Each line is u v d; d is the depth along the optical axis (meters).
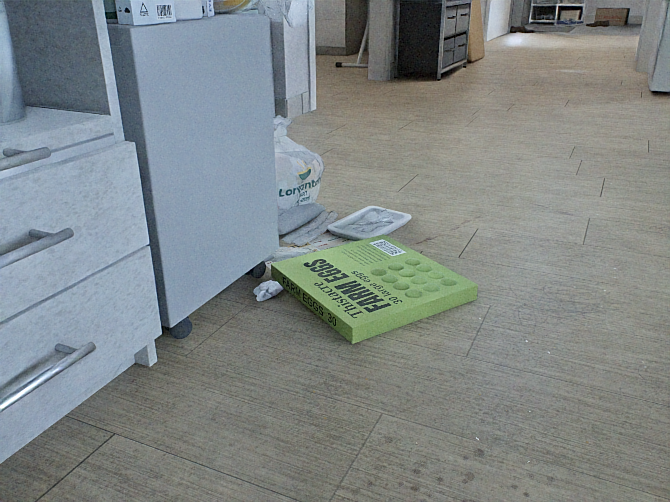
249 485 0.750
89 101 0.822
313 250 1.393
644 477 0.763
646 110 2.819
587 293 1.201
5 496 0.740
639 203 1.674
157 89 0.859
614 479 0.759
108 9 0.825
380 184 1.843
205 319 1.114
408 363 0.984
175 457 0.794
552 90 3.342
